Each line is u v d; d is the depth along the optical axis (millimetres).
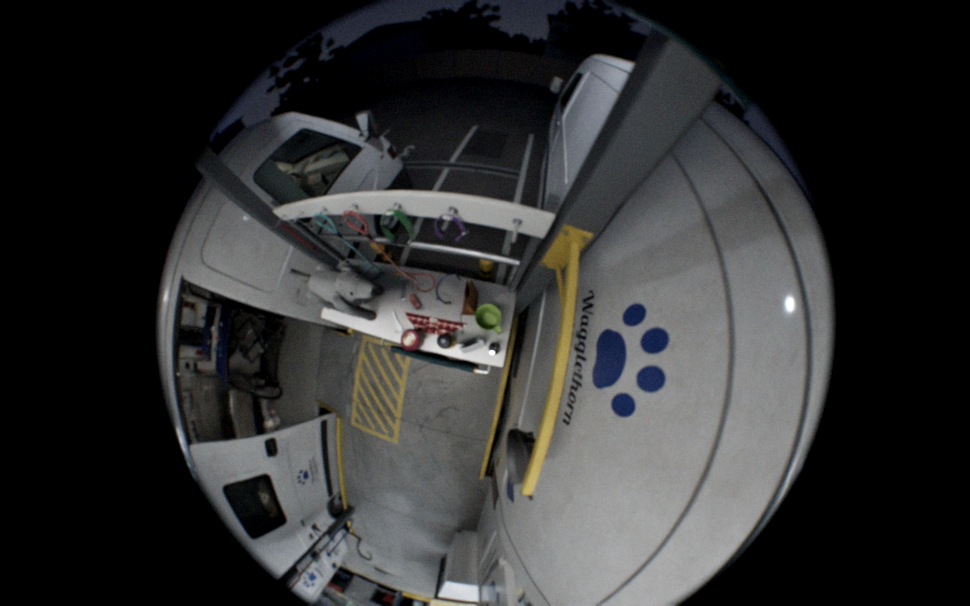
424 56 2873
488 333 1080
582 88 863
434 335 1057
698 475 134
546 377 925
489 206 448
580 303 768
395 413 1670
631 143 164
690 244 280
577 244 462
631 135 151
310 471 992
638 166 198
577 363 689
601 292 637
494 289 1126
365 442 1567
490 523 1055
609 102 526
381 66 2772
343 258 844
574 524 344
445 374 1784
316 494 936
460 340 1063
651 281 410
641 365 395
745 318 137
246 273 541
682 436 215
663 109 80
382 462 1541
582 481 427
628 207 515
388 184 1923
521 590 1028
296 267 1024
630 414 378
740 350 141
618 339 505
